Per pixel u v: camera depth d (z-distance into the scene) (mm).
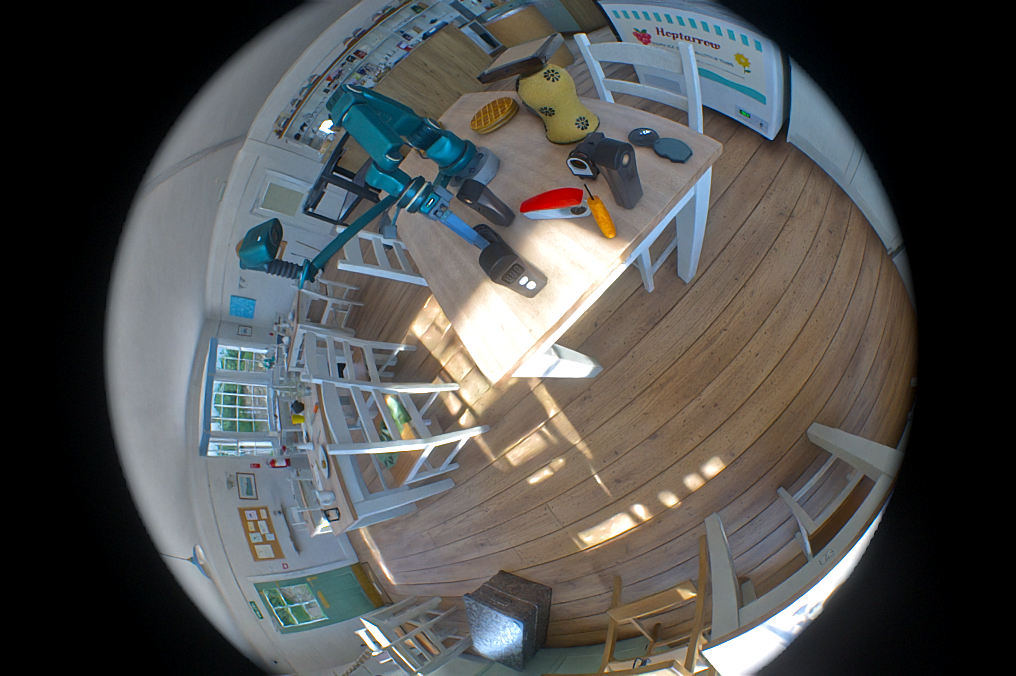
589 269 399
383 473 2041
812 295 519
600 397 1083
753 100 333
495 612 837
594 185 402
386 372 1950
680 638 386
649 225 346
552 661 701
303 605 1268
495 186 545
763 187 625
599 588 894
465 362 1552
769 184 597
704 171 295
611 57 311
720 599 250
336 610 1584
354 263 786
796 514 317
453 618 1426
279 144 1844
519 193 500
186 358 1636
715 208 809
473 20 1354
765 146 542
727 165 733
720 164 757
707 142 266
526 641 760
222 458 1853
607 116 387
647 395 968
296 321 1981
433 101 1885
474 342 522
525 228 481
